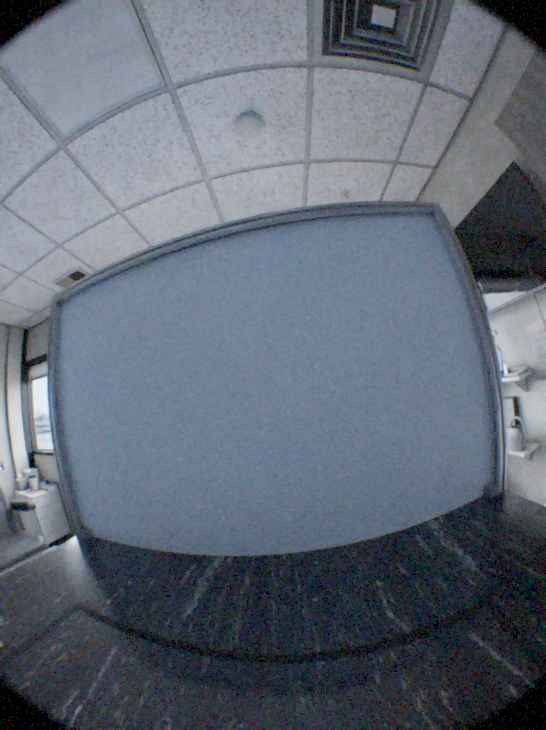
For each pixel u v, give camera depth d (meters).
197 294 0.642
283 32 0.300
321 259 0.616
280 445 0.568
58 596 0.239
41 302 1.682
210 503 0.566
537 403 0.705
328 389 0.572
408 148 0.902
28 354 1.999
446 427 0.523
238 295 0.628
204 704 0.089
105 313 0.677
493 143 0.494
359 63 0.426
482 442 0.499
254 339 0.608
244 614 0.310
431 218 0.594
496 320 0.968
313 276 0.612
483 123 0.465
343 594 0.330
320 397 0.572
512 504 0.356
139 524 0.577
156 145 0.775
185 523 0.565
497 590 0.161
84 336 0.678
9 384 1.693
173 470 0.587
